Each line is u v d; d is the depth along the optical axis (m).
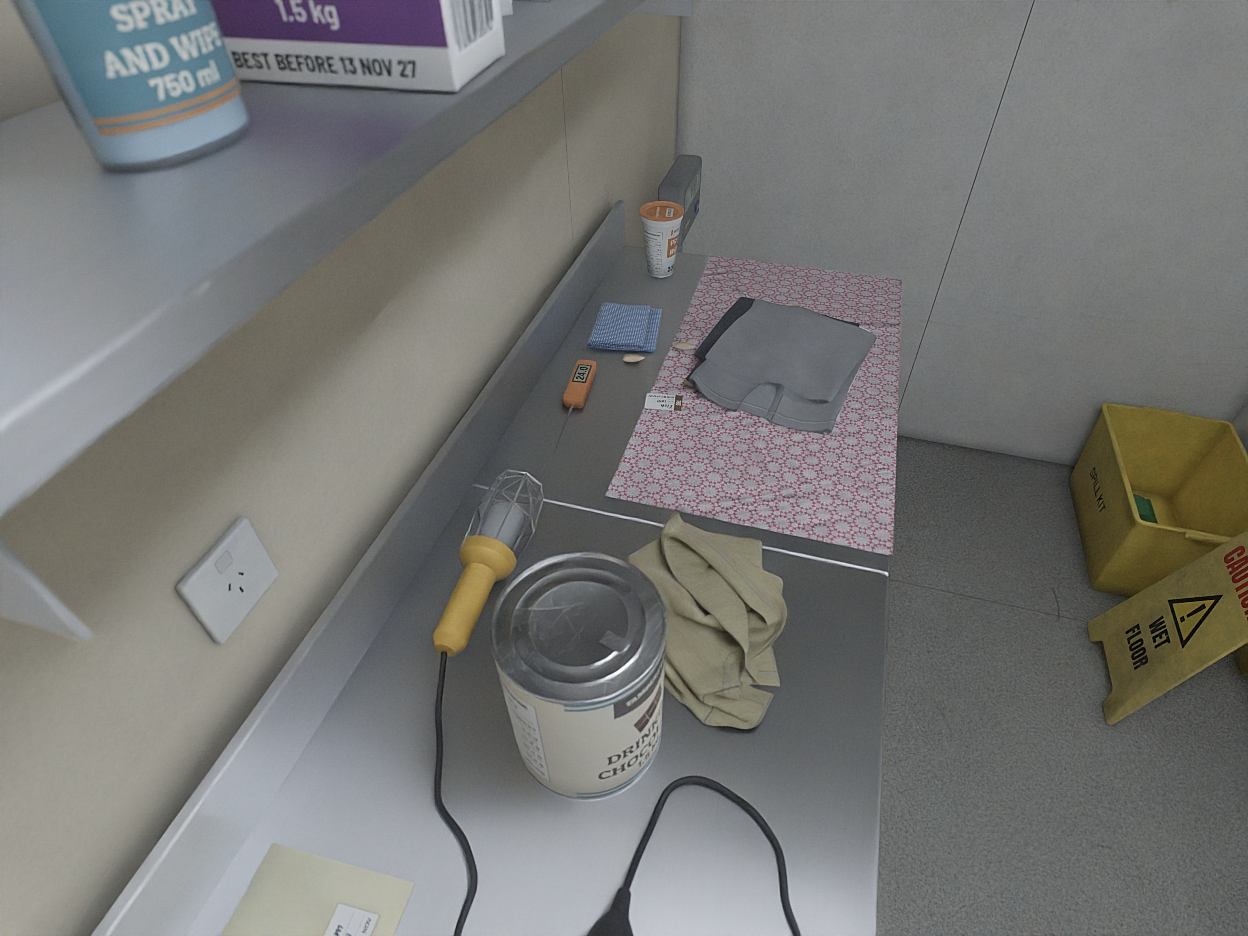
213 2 0.417
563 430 1.116
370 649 0.835
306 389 0.693
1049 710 1.717
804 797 0.707
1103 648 1.837
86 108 0.317
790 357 1.177
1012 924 1.397
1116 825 1.526
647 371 1.225
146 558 0.551
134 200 0.318
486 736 0.757
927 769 1.618
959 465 2.335
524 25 0.544
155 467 0.543
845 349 1.207
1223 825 1.523
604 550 0.939
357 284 0.738
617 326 1.312
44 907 0.524
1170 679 1.560
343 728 0.765
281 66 0.435
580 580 0.661
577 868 0.663
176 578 0.584
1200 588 1.577
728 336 1.227
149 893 0.576
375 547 0.818
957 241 1.956
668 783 0.719
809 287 1.421
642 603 0.641
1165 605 1.654
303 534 0.732
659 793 0.712
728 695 0.763
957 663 1.811
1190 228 1.773
